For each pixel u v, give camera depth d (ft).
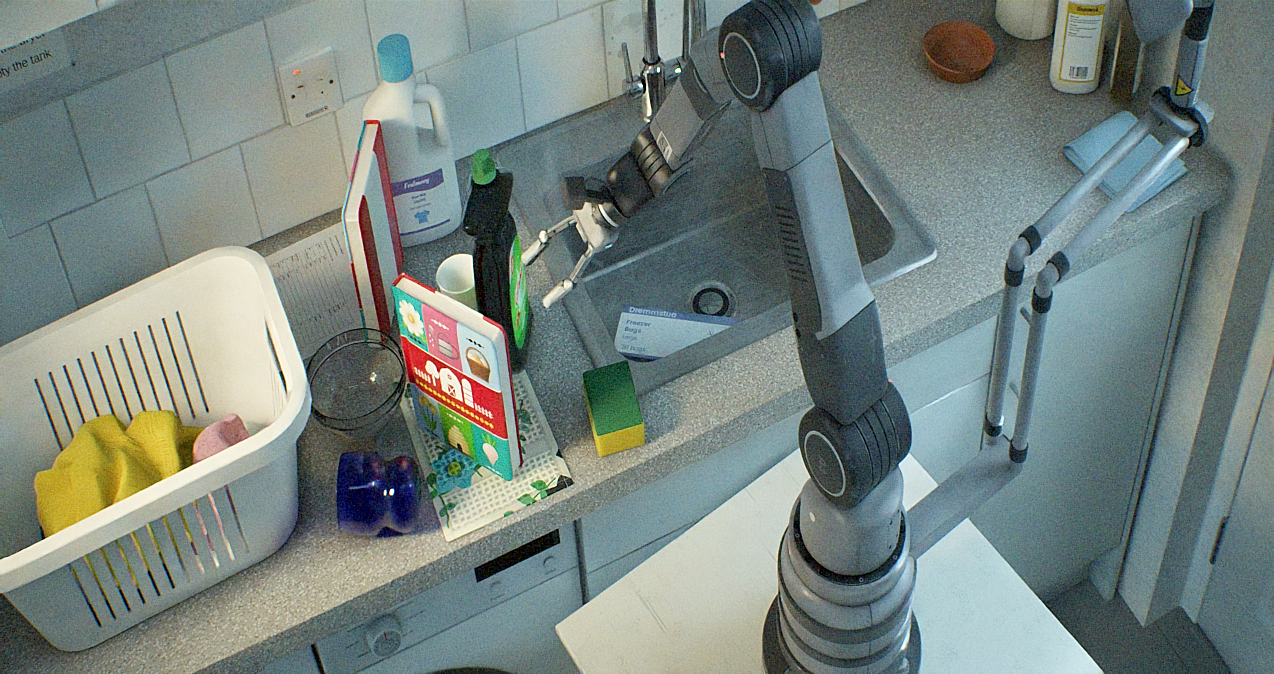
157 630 5.393
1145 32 4.720
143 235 6.488
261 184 6.646
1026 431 5.156
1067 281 6.738
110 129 6.129
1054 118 7.044
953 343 6.571
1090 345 7.130
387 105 6.268
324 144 6.693
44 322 6.475
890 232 6.633
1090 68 7.051
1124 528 8.381
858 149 6.948
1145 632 8.644
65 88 5.956
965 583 5.775
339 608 5.442
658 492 6.157
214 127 6.371
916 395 6.652
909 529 5.047
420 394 5.795
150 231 6.495
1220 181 6.679
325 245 6.755
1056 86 7.165
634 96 7.067
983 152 6.904
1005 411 7.080
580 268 5.331
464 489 5.748
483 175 5.619
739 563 5.915
